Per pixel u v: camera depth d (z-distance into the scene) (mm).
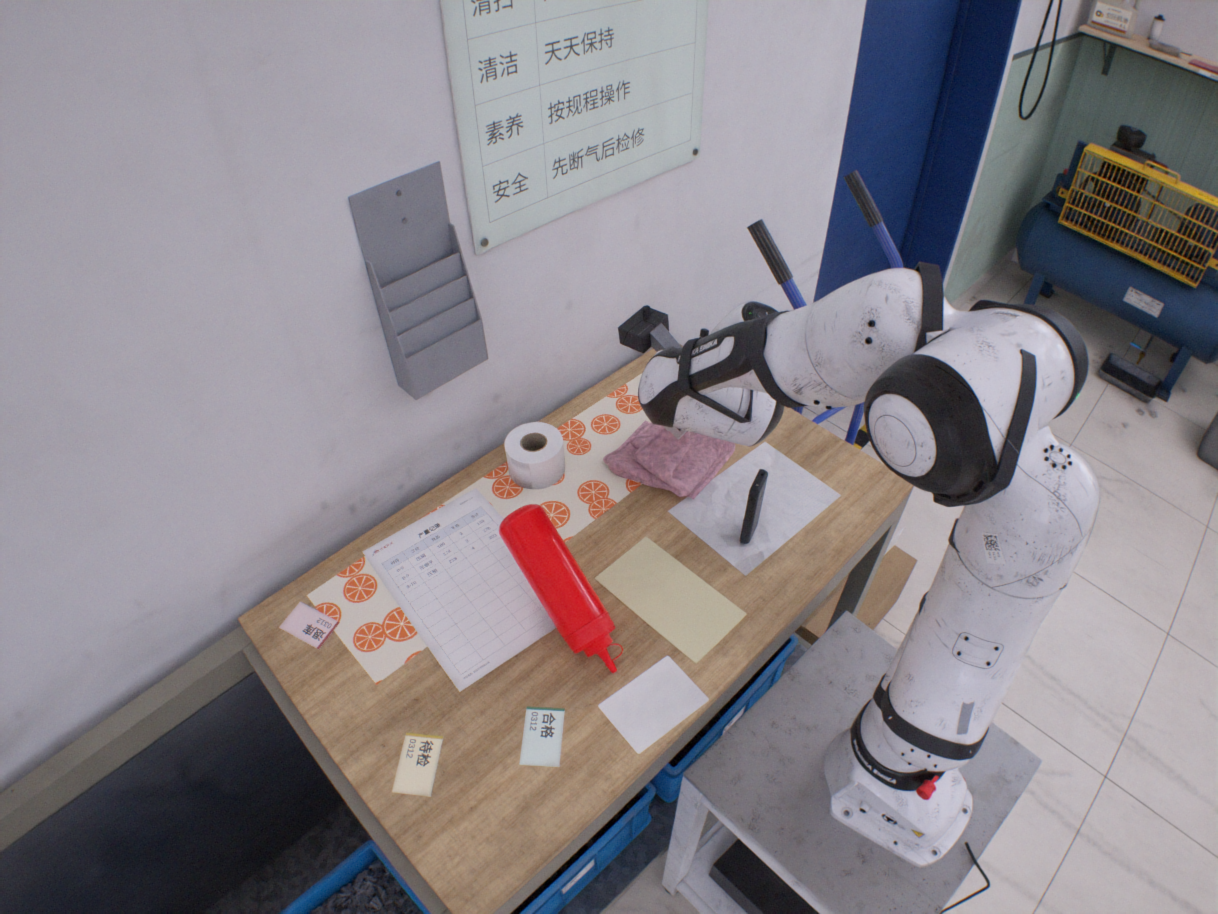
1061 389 532
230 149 691
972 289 3175
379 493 1135
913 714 652
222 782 1086
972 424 490
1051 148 3032
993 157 2481
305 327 881
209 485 889
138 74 580
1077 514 503
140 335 722
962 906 1483
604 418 1293
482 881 761
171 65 598
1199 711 1778
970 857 878
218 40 618
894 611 2064
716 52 1148
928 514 2320
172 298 730
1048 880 1504
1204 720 1757
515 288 1119
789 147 1463
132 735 897
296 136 738
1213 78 2131
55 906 915
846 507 1148
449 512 1140
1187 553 2179
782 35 1245
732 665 956
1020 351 516
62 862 889
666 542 1102
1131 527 2266
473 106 877
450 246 979
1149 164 2430
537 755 868
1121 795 1634
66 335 657
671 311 1471
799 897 1312
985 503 545
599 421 1287
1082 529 513
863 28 1420
